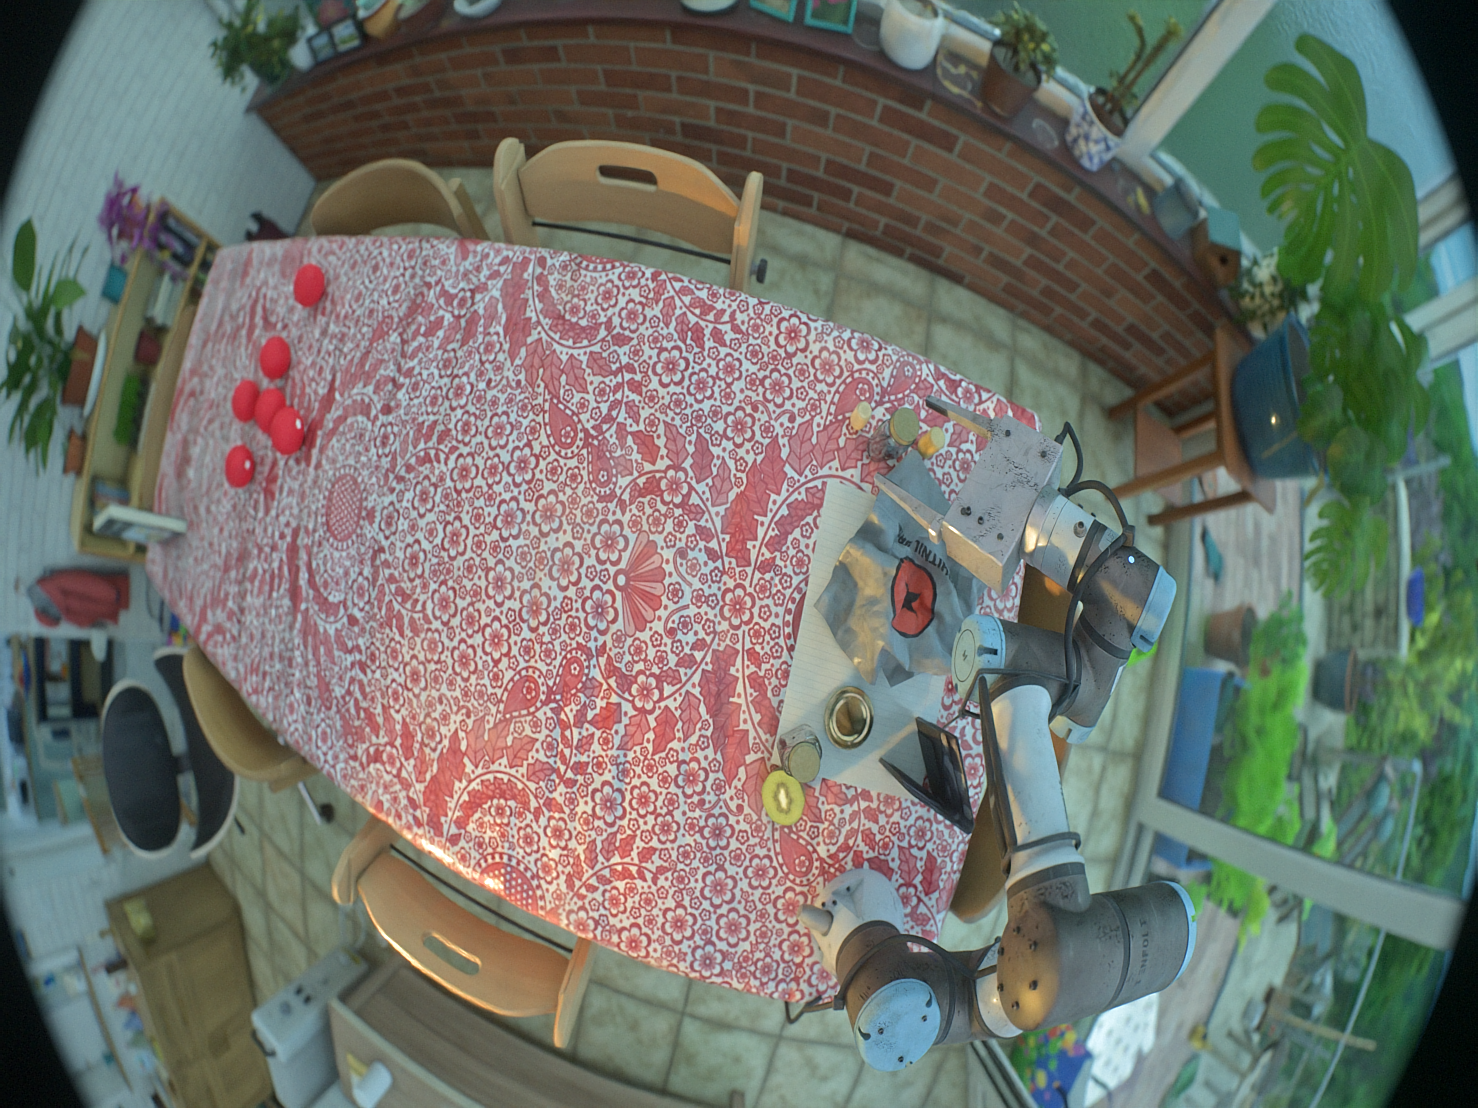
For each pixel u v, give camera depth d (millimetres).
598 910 549
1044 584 599
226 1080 694
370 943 1221
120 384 645
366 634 574
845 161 1140
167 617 1031
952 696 574
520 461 593
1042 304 1298
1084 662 350
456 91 1086
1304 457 557
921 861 557
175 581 572
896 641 527
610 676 574
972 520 418
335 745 558
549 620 578
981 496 423
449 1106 772
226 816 699
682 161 601
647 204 679
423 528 586
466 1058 949
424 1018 993
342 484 590
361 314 612
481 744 565
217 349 613
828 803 564
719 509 590
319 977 916
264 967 1171
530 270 613
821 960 526
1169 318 1013
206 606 570
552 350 605
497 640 576
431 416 598
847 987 413
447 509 588
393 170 602
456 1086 841
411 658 572
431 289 614
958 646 394
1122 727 1303
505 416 598
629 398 600
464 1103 783
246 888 1205
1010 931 244
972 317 1404
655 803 562
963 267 1329
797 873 557
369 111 1112
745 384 602
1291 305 566
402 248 613
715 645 578
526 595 580
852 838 560
